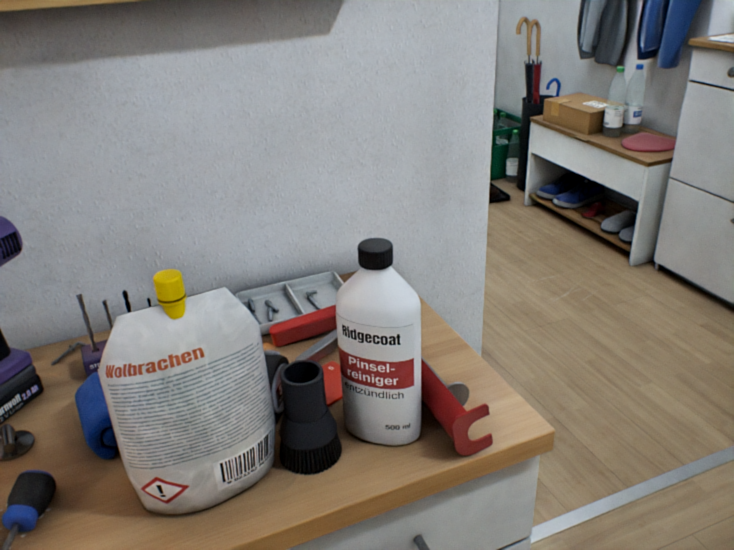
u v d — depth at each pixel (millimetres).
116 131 782
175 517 600
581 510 1678
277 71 825
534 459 713
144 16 741
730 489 1722
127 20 736
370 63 869
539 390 2103
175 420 548
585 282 2693
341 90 869
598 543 1593
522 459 676
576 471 1797
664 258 2678
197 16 762
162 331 527
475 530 726
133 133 790
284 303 919
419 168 968
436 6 871
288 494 617
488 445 652
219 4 766
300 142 878
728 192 2332
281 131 861
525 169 3526
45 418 730
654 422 1953
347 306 602
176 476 572
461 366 779
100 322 877
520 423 688
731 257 2382
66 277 833
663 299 2552
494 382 750
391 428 652
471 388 742
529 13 3584
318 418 624
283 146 871
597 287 2654
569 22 3312
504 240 3068
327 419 633
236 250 909
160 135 803
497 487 708
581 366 2204
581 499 1712
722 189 2352
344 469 642
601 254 2902
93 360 773
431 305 1092
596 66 3206
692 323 2399
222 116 823
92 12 720
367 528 653
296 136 872
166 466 566
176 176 833
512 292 2648
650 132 2904
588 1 2965
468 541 730
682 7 2560
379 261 578
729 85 2236
